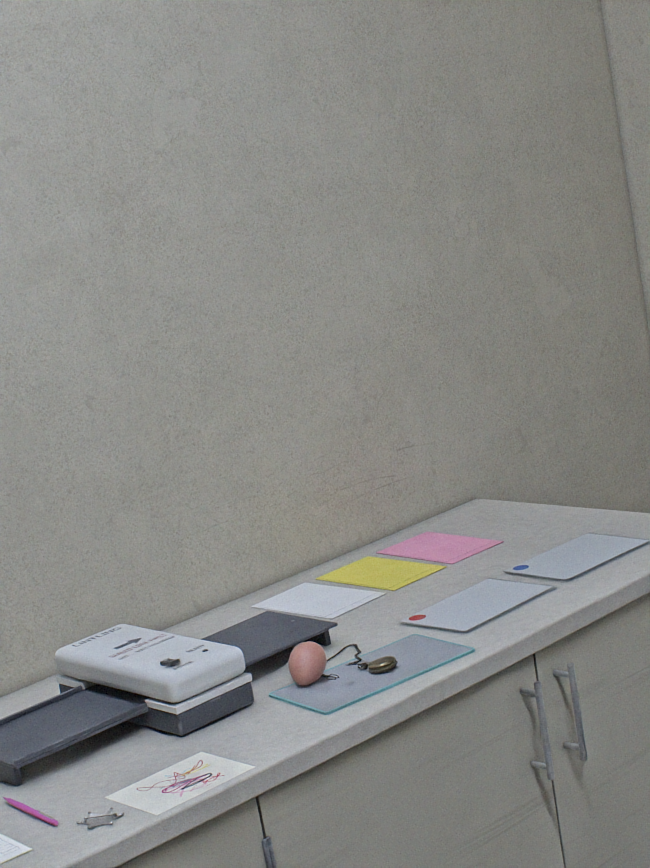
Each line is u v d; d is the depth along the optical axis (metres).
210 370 3.300
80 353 3.107
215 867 2.473
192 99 3.249
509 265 3.832
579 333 3.994
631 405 4.126
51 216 3.056
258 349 3.375
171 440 3.246
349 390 3.534
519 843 2.899
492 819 2.853
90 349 3.121
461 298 3.737
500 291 3.816
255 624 3.041
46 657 3.080
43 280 3.050
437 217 3.681
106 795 2.502
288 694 2.777
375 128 3.556
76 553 3.115
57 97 3.054
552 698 2.939
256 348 3.372
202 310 3.283
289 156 3.409
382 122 3.569
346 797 2.636
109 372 3.149
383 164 3.574
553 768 2.884
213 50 3.277
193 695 2.691
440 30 3.670
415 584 3.249
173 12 3.212
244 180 3.338
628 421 4.121
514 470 3.864
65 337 3.085
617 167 4.066
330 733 2.594
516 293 3.850
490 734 2.841
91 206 3.110
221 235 3.306
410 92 3.618
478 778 2.827
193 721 2.686
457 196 3.719
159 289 3.216
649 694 3.114
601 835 3.041
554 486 3.954
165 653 2.774
